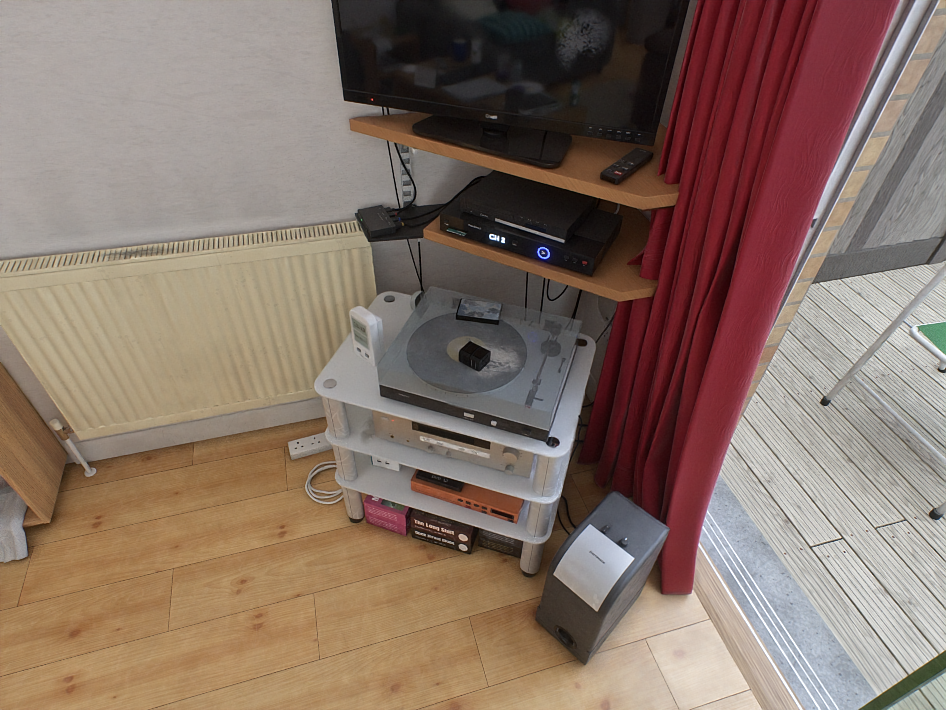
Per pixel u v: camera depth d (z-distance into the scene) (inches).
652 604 69.10
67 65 51.34
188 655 63.70
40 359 65.44
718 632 67.05
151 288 63.48
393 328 65.57
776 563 73.22
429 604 68.26
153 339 67.54
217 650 64.12
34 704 60.21
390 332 65.07
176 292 64.41
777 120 39.58
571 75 50.16
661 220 53.86
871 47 35.90
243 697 60.96
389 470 70.36
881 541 76.09
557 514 77.25
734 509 78.48
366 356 60.64
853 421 90.61
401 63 53.49
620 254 61.21
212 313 67.39
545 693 61.98
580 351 63.79
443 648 64.85
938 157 103.35
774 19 37.97
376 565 71.46
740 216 45.02
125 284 62.35
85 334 64.89
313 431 85.93
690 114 47.64
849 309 110.81
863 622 68.56
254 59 54.78
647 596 69.77
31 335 63.31
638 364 64.14
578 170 52.92
